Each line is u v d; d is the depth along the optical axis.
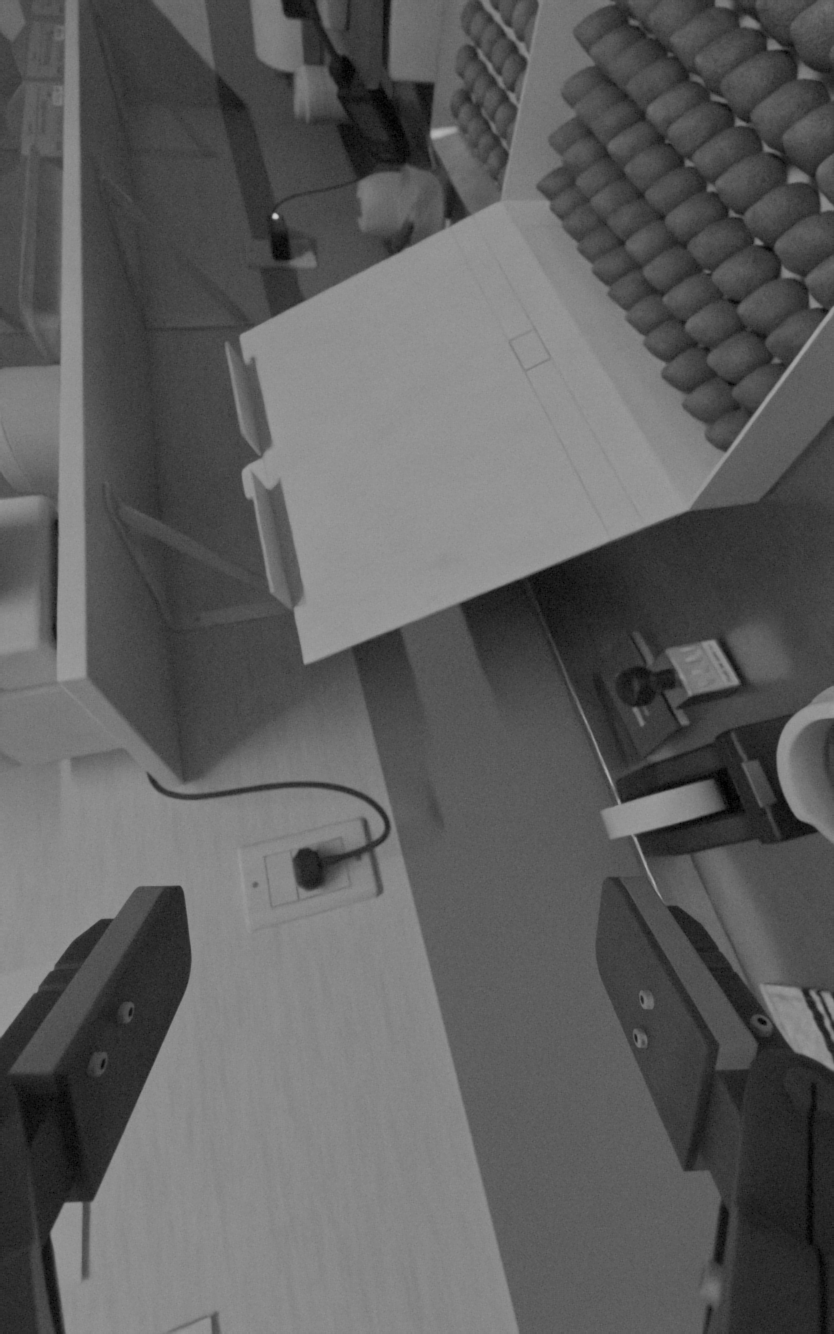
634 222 0.435
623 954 0.099
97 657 0.377
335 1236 0.424
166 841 0.537
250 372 0.580
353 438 0.505
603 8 0.432
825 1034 0.433
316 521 0.483
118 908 0.506
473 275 0.534
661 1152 0.474
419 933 0.528
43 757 0.484
